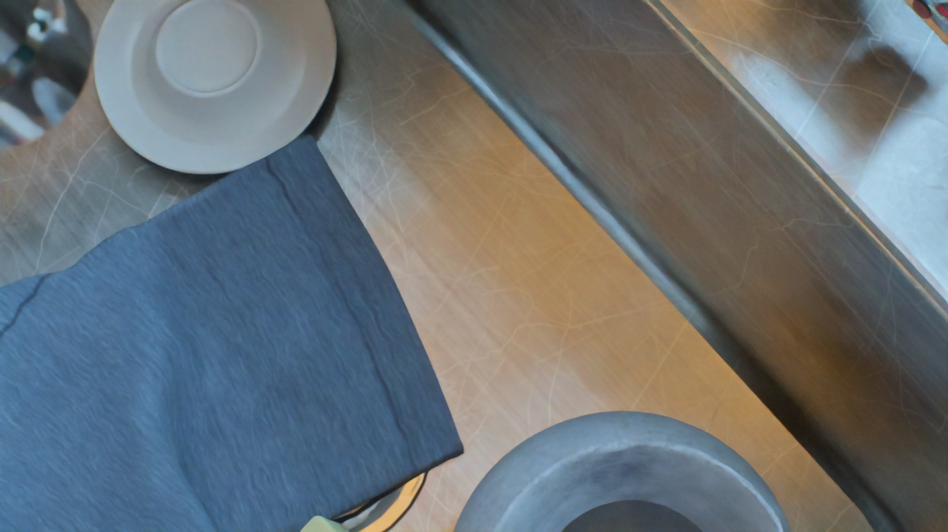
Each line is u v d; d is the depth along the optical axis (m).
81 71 0.185
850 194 0.391
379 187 0.575
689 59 0.409
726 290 0.519
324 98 0.570
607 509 0.522
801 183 0.404
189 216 0.565
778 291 0.477
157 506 0.517
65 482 0.527
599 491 0.431
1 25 0.162
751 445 0.549
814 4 0.403
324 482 0.544
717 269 0.511
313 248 0.565
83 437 0.530
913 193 0.391
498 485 0.470
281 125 0.574
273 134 0.573
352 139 0.580
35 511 0.524
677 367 0.556
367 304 0.560
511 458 0.478
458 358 0.560
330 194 0.568
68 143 0.583
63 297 0.544
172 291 0.561
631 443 0.414
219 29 0.581
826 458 0.545
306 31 0.583
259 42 0.566
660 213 0.521
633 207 0.541
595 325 0.561
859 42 0.401
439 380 0.558
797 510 0.543
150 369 0.531
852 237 0.400
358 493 0.544
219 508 0.544
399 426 0.547
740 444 0.549
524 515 0.415
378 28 0.590
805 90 0.398
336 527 0.507
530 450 0.474
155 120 0.577
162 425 0.527
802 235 0.429
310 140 0.565
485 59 0.564
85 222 0.576
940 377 0.414
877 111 0.396
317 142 0.580
